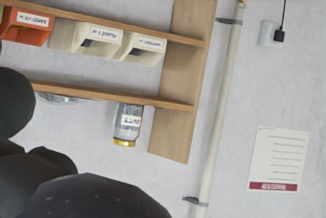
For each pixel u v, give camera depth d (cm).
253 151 287.5
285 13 287.0
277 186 299.5
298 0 290.4
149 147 253.7
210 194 277.3
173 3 252.2
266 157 292.7
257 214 295.2
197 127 267.9
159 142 250.4
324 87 308.5
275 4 282.8
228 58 261.2
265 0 279.1
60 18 218.5
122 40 224.8
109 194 7.7
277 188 299.7
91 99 219.5
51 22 204.3
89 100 237.3
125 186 8.0
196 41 236.5
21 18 198.0
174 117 246.3
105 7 235.5
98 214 7.5
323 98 309.2
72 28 215.3
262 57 282.9
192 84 241.7
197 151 269.8
